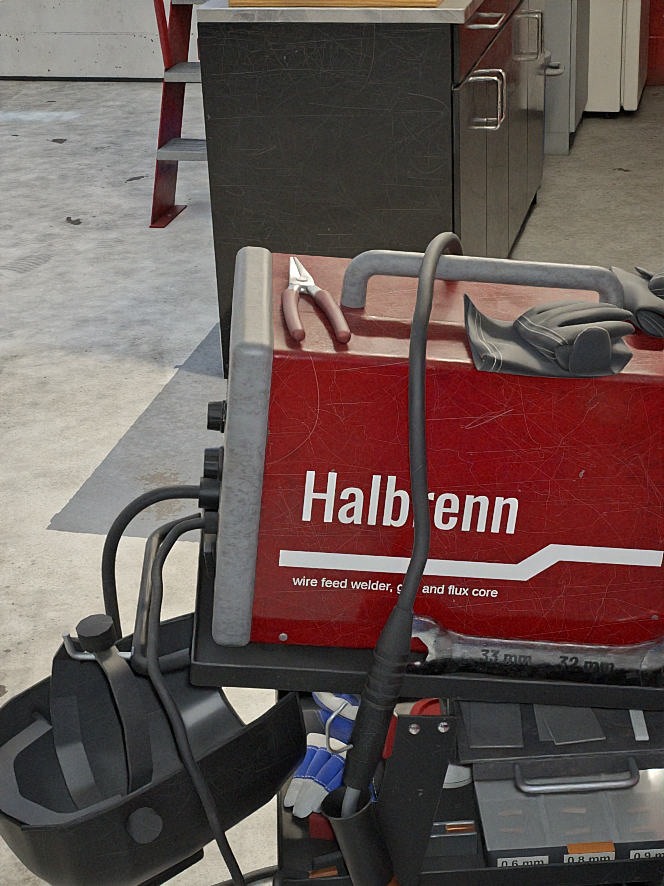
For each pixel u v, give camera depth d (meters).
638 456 1.498
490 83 4.017
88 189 5.589
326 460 1.488
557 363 1.441
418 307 1.461
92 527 3.351
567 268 1.555
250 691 2.785
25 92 6.967
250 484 1.488
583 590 1.556
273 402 1.461
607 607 1.565
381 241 3.778
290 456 1.484
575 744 1.580
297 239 3.826
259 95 3.700
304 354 1.446
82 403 3.930
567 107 5.652
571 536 1.531
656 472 1.506
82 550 3.264
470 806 1.767
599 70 6.049
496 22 4.062
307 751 1.807
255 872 2.340
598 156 5.693
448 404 1.469
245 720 2.709
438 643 1.541
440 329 1.526
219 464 1.556
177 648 1.794
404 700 1.954
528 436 1.485
